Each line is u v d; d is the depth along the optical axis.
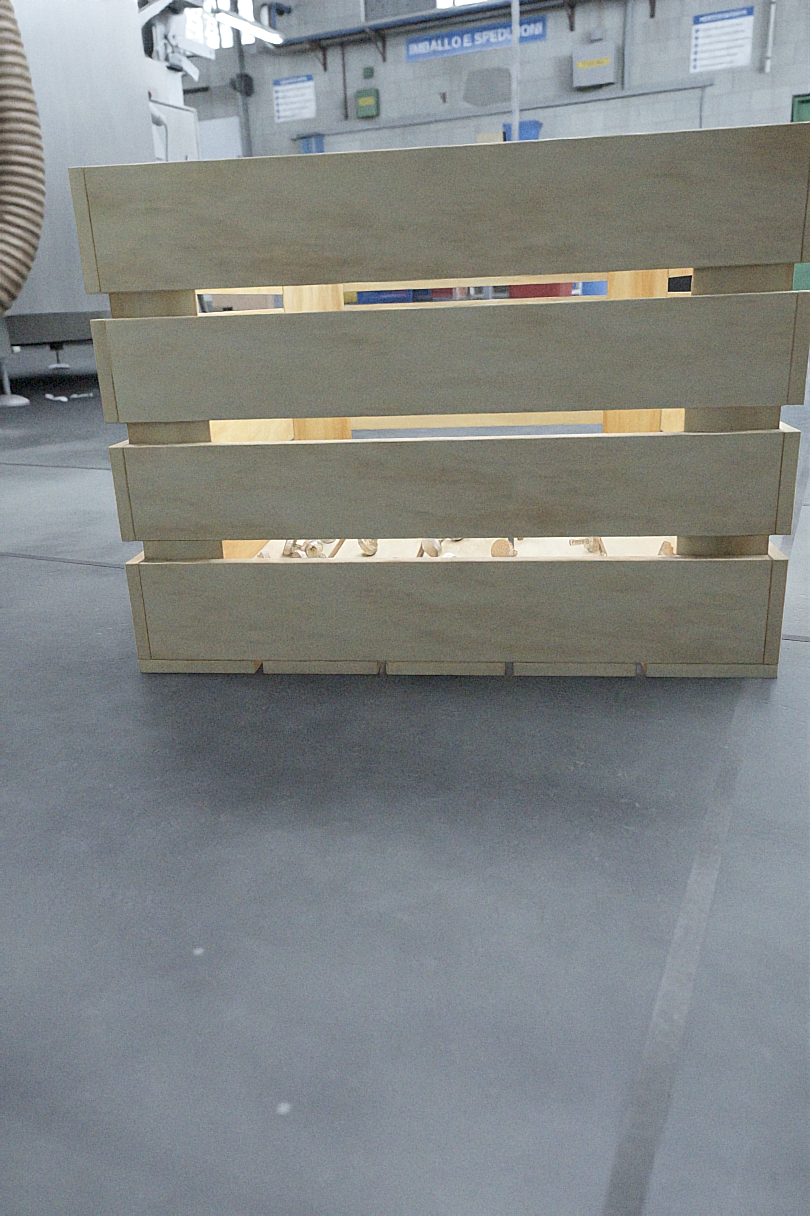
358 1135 0.261
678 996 0.307
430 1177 0.248
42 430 1.847
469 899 0.360
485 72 11.101
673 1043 0.288
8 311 2.250
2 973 0.331
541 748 0.477
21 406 2.336
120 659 0.622
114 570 0.835
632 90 10.467
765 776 0.442
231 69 12.444
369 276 0.504
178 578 0.574
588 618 0.552
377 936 0.341
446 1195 0.243
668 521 0.528
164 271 0.516
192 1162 0.255
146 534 0.567
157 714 0.535
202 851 0.399
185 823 0.421
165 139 3.157
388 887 0.369
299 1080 0.280
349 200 0.493
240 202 0.500
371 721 0.515
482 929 0.343
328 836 0.406
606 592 0.545
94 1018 0.308
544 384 0.512
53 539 0.958
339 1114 0.268
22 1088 0.282
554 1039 0.292
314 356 0.521
